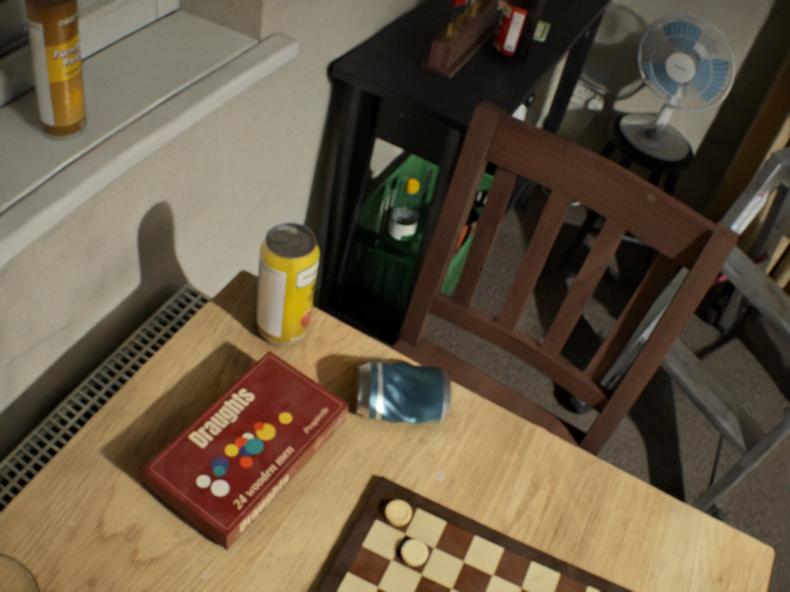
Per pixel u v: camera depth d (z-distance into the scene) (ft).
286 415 2.512
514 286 3.845
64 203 2.379
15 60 2.599
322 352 2.907
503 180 3.576
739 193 6.981
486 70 4.281
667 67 5.863
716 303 6.988
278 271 2.563
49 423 2.926
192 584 2.184
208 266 3.924
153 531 2.276
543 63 4.491
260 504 2.304
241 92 3.374
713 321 7.096
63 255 2.725
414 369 2.783
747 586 2.497
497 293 6.893
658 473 5.820
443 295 4.091
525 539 2.506
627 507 2.661
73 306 2.939
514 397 4.201
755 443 4.973
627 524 2.611
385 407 2.666
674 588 2.455
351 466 2.587
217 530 2.187
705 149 7.117
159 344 3.300
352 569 2.298
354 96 4.164
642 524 2.620
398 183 5.875
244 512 2.240
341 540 2.388
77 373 3.189
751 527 5.591
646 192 3.186
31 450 2.837
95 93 2.801
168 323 3.401
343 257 5.084
